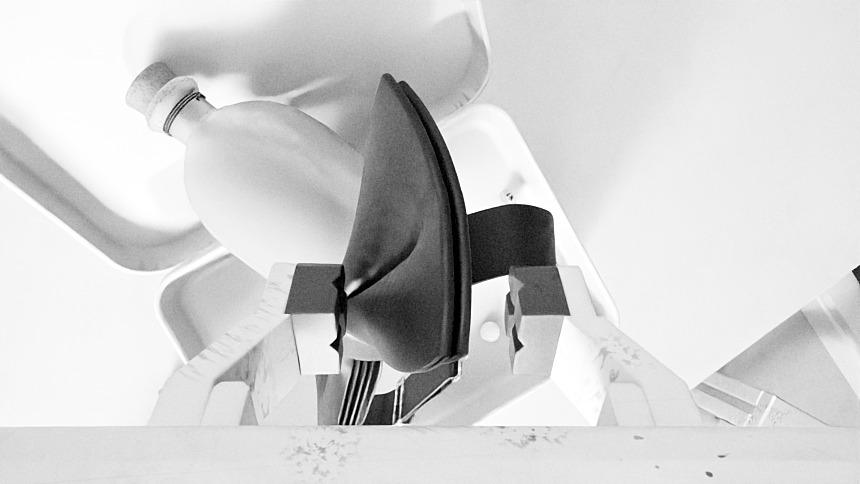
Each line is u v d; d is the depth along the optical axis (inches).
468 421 12.94
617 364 4.14
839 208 20.23
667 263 19.63
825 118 20.13
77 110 10.58
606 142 19.36
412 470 3.09
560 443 3.27
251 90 11.80
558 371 4.83
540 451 3.22
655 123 19.52
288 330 4.49
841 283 47.56
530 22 19.04
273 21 11.06
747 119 19.85
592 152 19.32
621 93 19.39
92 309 17.80
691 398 3.90
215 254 12.18
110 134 11.14
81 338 17.78
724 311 19.86
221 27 10.71
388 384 13.85
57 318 17.70
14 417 17.62
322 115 12.95
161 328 18.01
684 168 19.65
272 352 4.39
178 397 3.77
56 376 17.72
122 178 11.86
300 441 3.23
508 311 5.17
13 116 10.19
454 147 13.94
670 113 19.57
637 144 19.47
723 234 19.82
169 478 3.02
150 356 17.99
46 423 17.71
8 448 3.14
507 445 3.25
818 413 51.78
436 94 13.97
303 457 3.13
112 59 10.26
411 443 3.24
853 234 20.30
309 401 13.68
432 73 13.50
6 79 9.76
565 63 19.18
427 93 13.83
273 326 4.33
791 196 20.05
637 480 3.09
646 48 19.45
